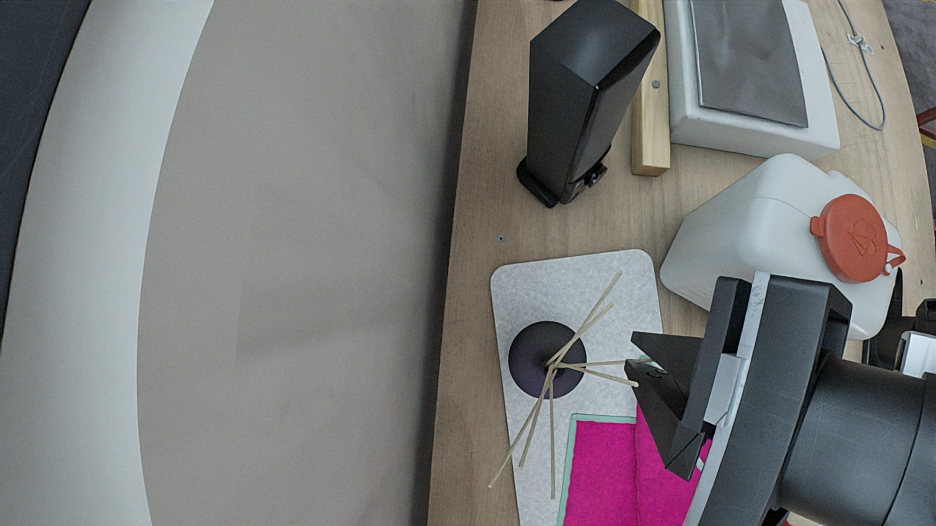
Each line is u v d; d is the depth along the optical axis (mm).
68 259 58
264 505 98
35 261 58
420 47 243
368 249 185
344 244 154
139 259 57
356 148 156
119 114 61
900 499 57
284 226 107
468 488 337
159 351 62
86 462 53
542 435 338
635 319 347
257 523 93
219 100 73
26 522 52
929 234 357
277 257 105
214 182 75
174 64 61
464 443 342
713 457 105
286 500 112
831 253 173
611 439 335
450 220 491
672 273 310
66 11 60
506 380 343
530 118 259
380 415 227
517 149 369
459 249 359
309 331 128
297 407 121
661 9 352
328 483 148
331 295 145
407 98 227
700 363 111
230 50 72
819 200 189
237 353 88
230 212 82
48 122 61
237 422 88
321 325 138
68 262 58
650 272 351
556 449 336
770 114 299
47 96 60
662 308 352
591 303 349
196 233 71
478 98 374
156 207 59
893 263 174
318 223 129
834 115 308
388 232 217
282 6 88
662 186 364
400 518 301
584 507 328
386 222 211
